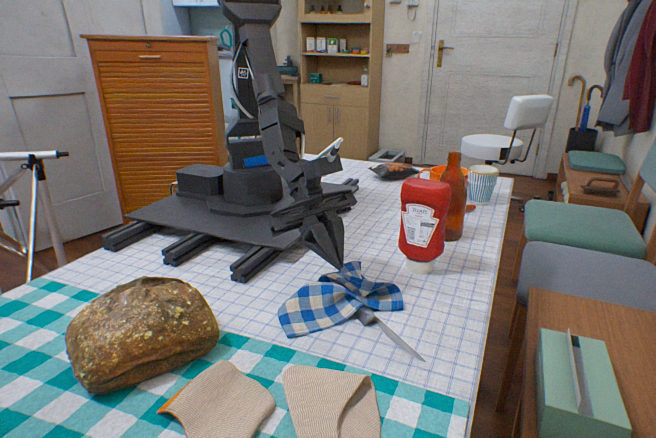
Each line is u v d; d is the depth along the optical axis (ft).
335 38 12.517
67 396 1.651
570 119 11.773
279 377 1.748
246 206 3.091
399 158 13.193
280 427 1.528
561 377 2.514
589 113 11.555
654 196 6.427
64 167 7.992
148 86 7.056
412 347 1.942
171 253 2.540
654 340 3.207
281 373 1.768
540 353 2.761
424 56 12.594
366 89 12.442
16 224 7.747
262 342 1.942
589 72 11.242
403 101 13.315
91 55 6.735
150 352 1.670
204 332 1.799
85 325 1.675
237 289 2.358
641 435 2.459
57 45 7.498
